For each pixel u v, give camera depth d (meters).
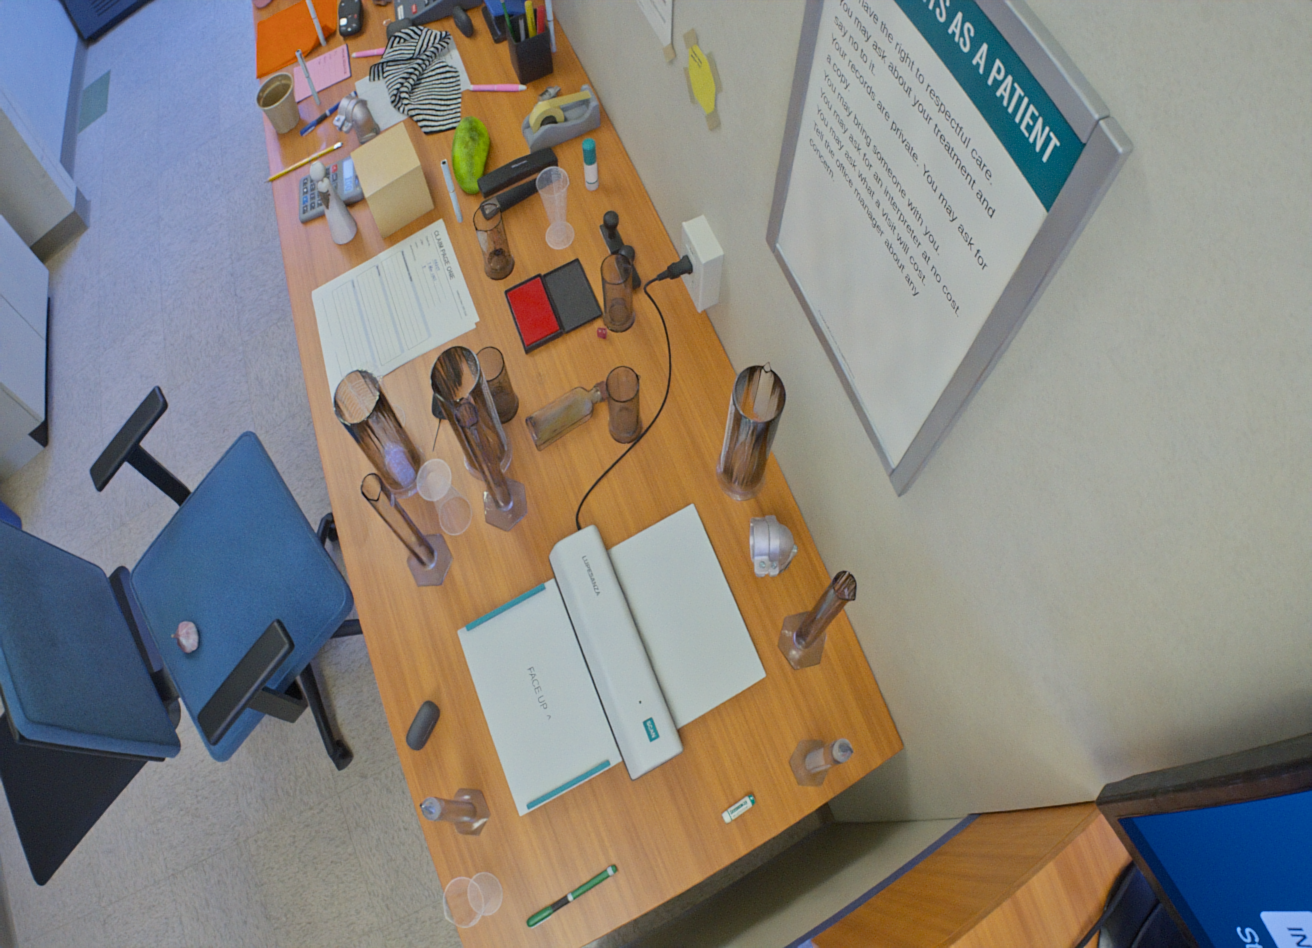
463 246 1.276
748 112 0.815
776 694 1.053
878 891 0.823
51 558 1.069
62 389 2.012
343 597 1.375
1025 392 0.531
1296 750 0.285
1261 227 0.280
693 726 1.038
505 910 0.953
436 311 1.232
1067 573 0.548
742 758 1.025
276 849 1.626
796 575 1.107
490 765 1.014
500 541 1.114
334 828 1.653
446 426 1.170
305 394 2.007
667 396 1.191
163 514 1.886
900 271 0.619
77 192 2.175
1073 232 0.402
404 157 1.209
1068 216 0.400
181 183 2.273
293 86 1.419
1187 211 0.326
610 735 1.008
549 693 1.024
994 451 0.599
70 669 0.952
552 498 1.136
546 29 1.330
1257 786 0.312
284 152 1.357
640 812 1.000
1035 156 0.412
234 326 2.078
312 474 1.933
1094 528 0.498
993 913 0.533
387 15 1.484
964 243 0.518
